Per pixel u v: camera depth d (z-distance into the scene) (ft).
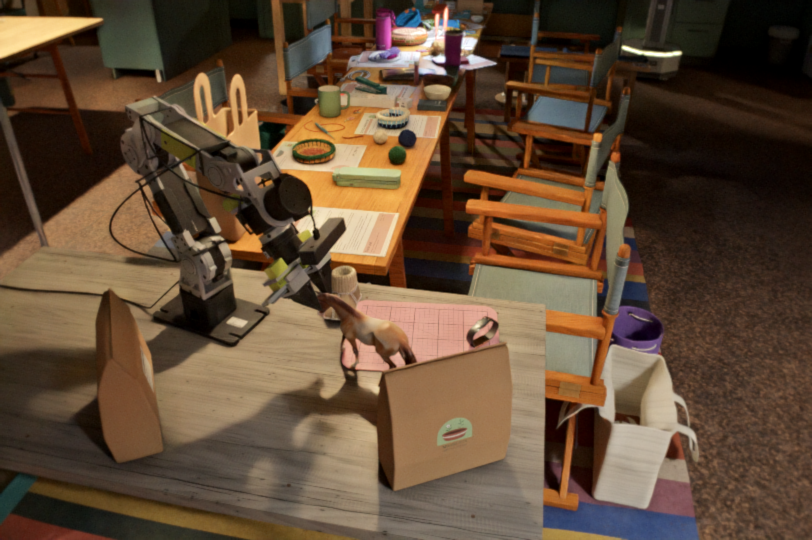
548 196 6.690
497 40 21.595
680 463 6.334
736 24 19.862
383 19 9.891
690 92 16.943
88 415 3.533
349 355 3.984
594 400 5.122
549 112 11.060
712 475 6.199
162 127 3.529
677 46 17.770
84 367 3.871
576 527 5.716
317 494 3.114
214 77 8.431
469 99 12.491
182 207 3.890
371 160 6.431
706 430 6.704
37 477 5.618
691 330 8.170
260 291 4.583
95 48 20.604
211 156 3.404
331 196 5.736
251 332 4.184
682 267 9.459
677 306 8.612
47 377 3.789
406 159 6.460
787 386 7.276
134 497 5.936
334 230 3.494
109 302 3.287
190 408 3.595
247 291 4.581
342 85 8.580
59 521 5.687
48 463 3.238
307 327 4.235
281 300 4.492
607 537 5.626
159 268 4.829
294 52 9.639
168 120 3.776
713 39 18.615
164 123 3.852
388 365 3.909
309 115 7.562
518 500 3.092
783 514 5.802
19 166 5.507
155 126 3.482
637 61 13.796
